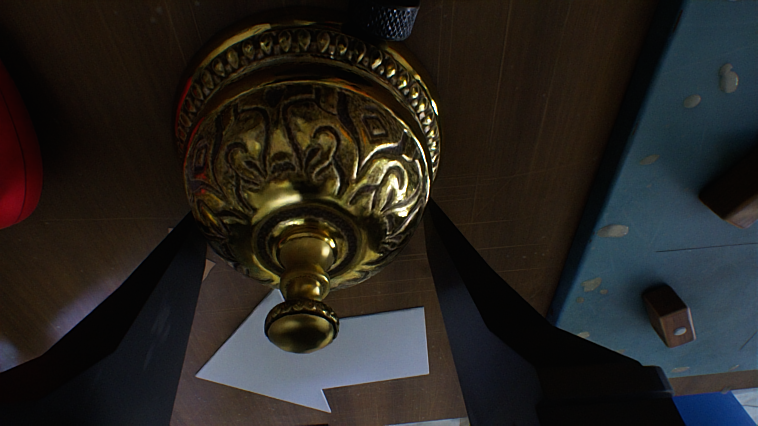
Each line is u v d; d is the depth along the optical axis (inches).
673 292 7.84
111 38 4.90
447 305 5.22
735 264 7.81
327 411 11.07
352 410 11.24
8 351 8.45
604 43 5.41
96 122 5.53
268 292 7.95
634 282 7.91
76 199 6.27
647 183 6.37
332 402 10.87
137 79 5.22
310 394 10.43
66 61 5.02
